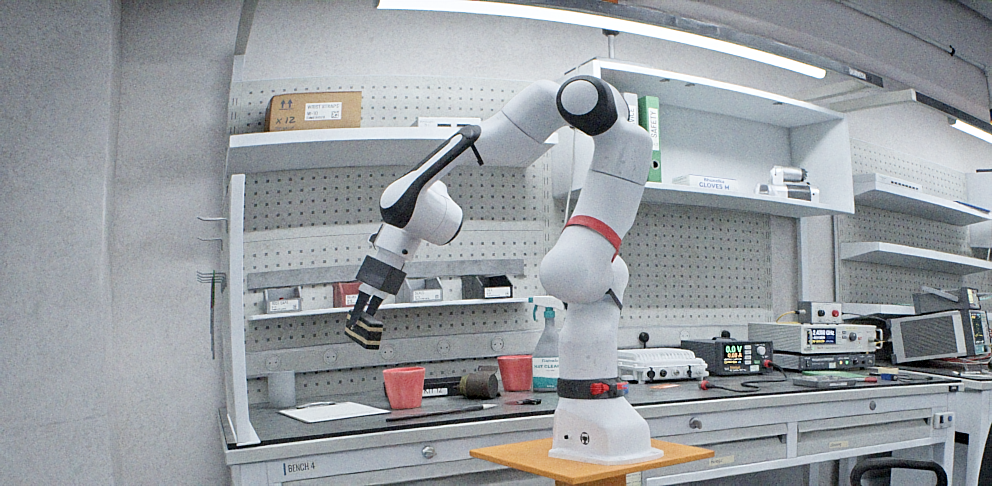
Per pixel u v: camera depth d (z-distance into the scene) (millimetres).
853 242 3186
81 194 1702
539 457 1470
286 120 1940
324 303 2314
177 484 2238
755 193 2883
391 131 2072
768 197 2640
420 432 1700
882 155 3318
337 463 1639
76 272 1746
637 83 2450
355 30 2200
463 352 2512
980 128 2938
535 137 1392
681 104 2743
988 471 1992
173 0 1876
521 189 2545
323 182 2229
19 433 1739
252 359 2194
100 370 1842
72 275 1742
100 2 1605
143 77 1895
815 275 3297
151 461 2182
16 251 1640
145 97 1916
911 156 3421
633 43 2685
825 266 3318
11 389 1705
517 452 1523
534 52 2515
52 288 1717
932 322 3000
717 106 2749
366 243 2339
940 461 2641
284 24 2077
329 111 1997
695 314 2961
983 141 3813
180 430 2215
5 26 1524
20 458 1751
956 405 2816
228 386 1732
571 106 1280
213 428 2268
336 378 2378
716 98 2624
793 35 2912
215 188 2115
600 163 1349
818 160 2940
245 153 1939
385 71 2288
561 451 1480
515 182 2530
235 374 1501
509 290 2404
